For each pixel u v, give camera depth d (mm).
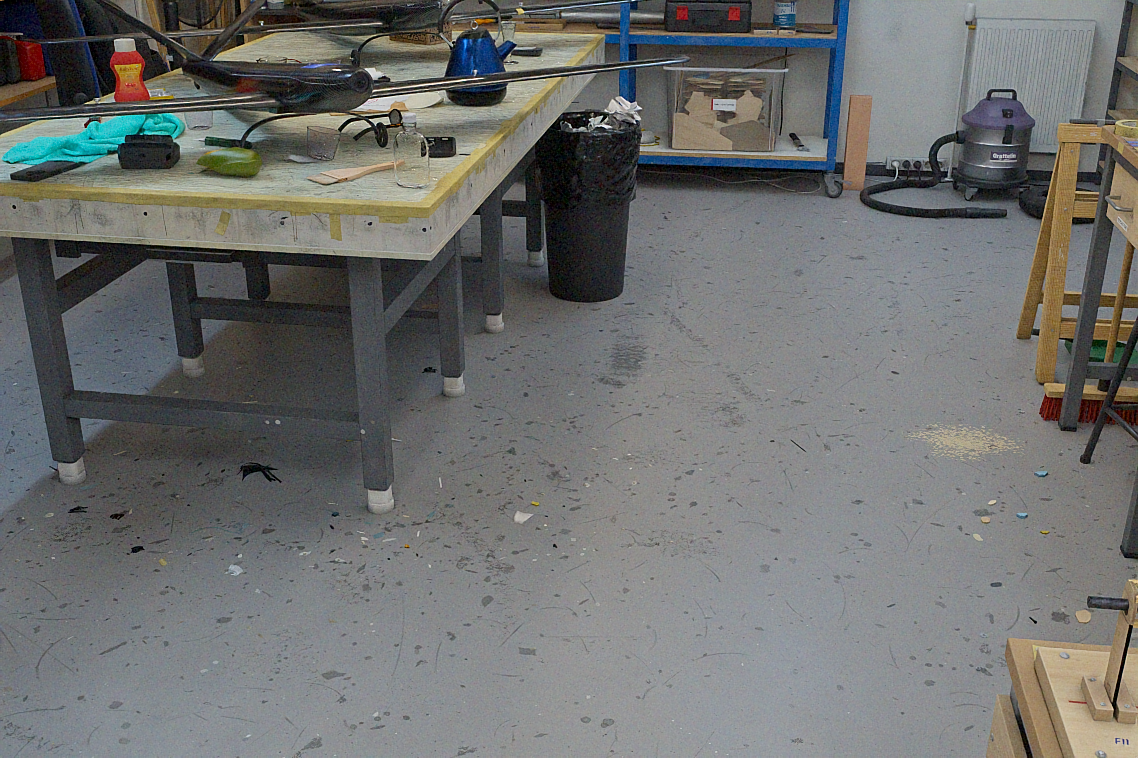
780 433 3445
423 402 3636
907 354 3967
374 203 2507
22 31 5119
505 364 3896
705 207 5534
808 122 6013
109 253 2789
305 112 2720
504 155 3124
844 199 5654
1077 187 5844
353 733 2296
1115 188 3122
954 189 5812
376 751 2251
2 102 4712
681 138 5710
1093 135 3578
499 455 3325
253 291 4240
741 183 5915
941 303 4399
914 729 2304
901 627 2601
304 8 4742
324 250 2561
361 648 2537
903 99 5905
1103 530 2962
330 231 2543
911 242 5057
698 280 4628
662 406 3609
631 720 2329
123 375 3821
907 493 3130
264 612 2654
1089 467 3257
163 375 3820
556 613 2650
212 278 4657
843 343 4054
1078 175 5923
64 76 4651
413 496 3120
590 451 3346
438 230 2570
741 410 3583
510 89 3633
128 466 3269
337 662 2494
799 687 2419
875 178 5999
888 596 2707
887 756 2237
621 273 4441
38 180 2674
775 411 3577
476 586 2746
